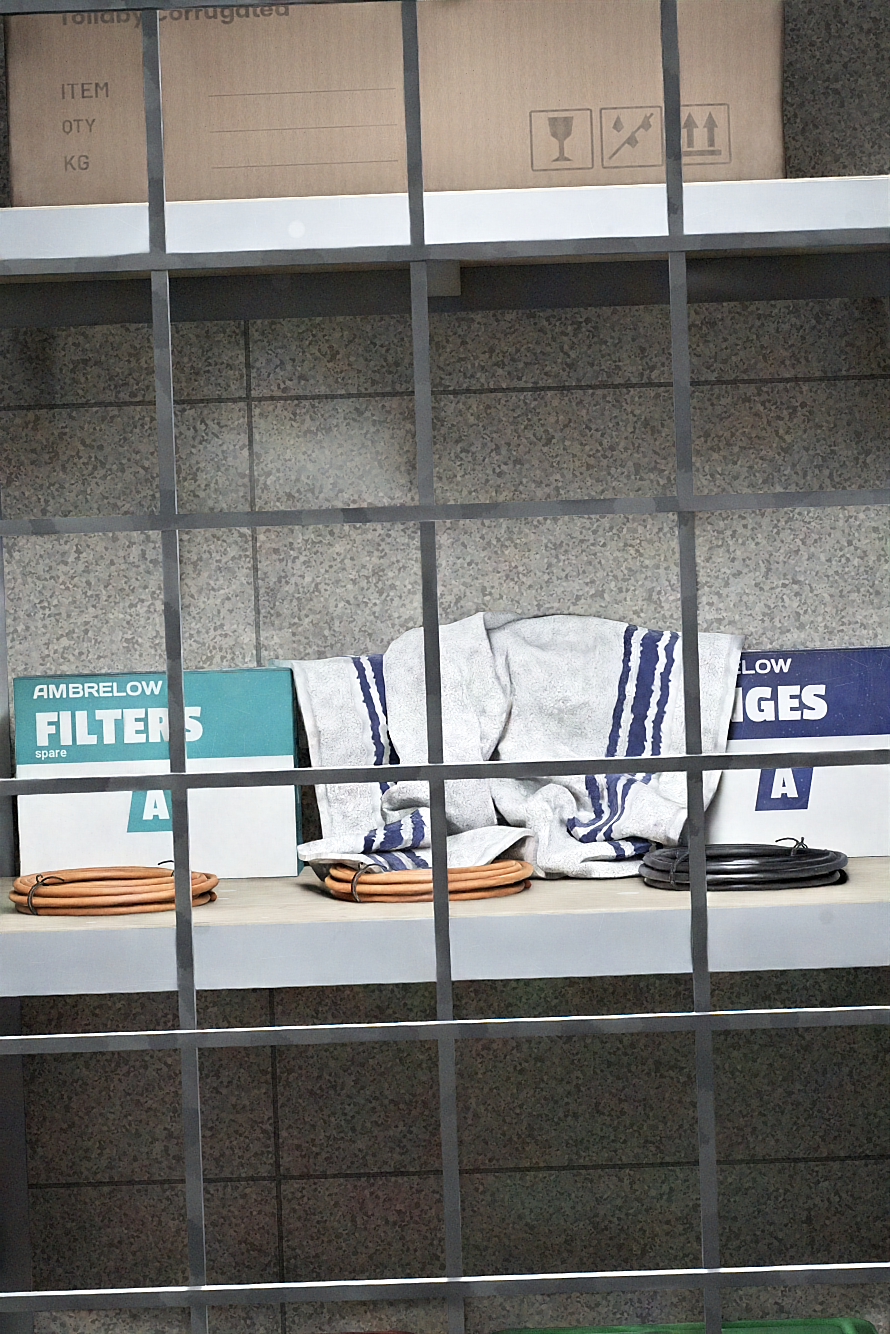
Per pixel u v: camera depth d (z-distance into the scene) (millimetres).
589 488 2242
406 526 2244
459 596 2245
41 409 2243
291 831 2096
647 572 2243
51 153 1860
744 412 2240
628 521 2243
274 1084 2255
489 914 1824
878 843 2090
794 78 2234
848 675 2087
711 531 2242
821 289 2163
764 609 2244
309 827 2250
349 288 2165
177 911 567
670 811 2008
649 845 2019
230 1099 2255
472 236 1812
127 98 1858
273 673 2094
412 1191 2256
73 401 2243
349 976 1823
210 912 1882
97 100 1859
